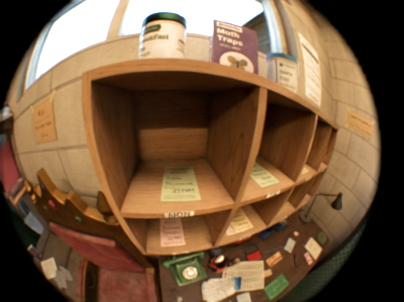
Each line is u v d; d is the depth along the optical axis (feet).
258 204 1.288
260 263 1.407
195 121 1.053
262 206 1.207
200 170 0.997
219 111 0.833
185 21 0.394
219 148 0.874
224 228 0.782
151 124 0.992
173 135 1.069
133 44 0.676
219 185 0.815
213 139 0.986
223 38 0.544
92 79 0.273
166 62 0.312
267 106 1.107
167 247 0.907
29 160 0.675
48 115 0.645
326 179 1.839
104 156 0.441
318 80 1.049
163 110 0.963
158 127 1.015
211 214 1.047
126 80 0.404
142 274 1.867
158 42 0.397
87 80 0.268
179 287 1.127
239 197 0.642
